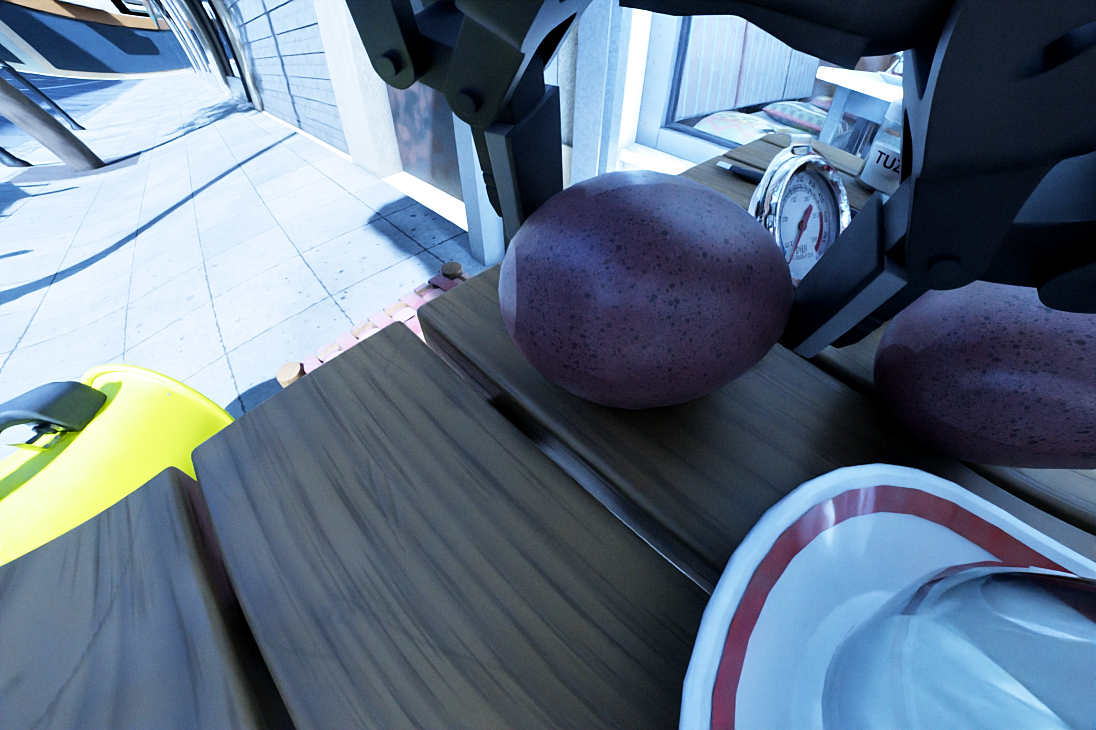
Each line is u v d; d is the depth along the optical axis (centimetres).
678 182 7.3
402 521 8.4
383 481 9.0
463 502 8.8
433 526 8.3
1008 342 6.1
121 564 6.9
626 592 7.4
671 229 6.5
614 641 6.8
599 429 10.1
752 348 7.6
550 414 10.5
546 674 6.4
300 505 8.5
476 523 8.4
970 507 6.5
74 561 6.9
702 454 9.6
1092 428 5.7
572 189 7.8
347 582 7.4
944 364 6.9
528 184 8.5
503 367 11.6
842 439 9.8
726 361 7.4
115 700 5.4
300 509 8.4
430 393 10.9
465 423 10.3
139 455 44.6
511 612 7.2
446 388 11.0
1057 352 5.7
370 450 9.6
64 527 35.6
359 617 6.9
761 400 10.8
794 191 12.0
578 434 10.0
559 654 6.6
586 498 8.9
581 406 10.6
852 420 10.3
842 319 6.7
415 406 10.6
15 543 33.5
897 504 6.9
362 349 12.1
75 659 5.8
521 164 7.8
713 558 7.9
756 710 5.0
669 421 10.3
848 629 6.2
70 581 6.6
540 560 7.9
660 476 9.2
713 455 9.6
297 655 6.2
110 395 46.3
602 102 68.6
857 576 6.7
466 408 10.6
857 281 5.9
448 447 9.7
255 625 6.5
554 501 8.8
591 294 6.7
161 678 5.6
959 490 6.7
